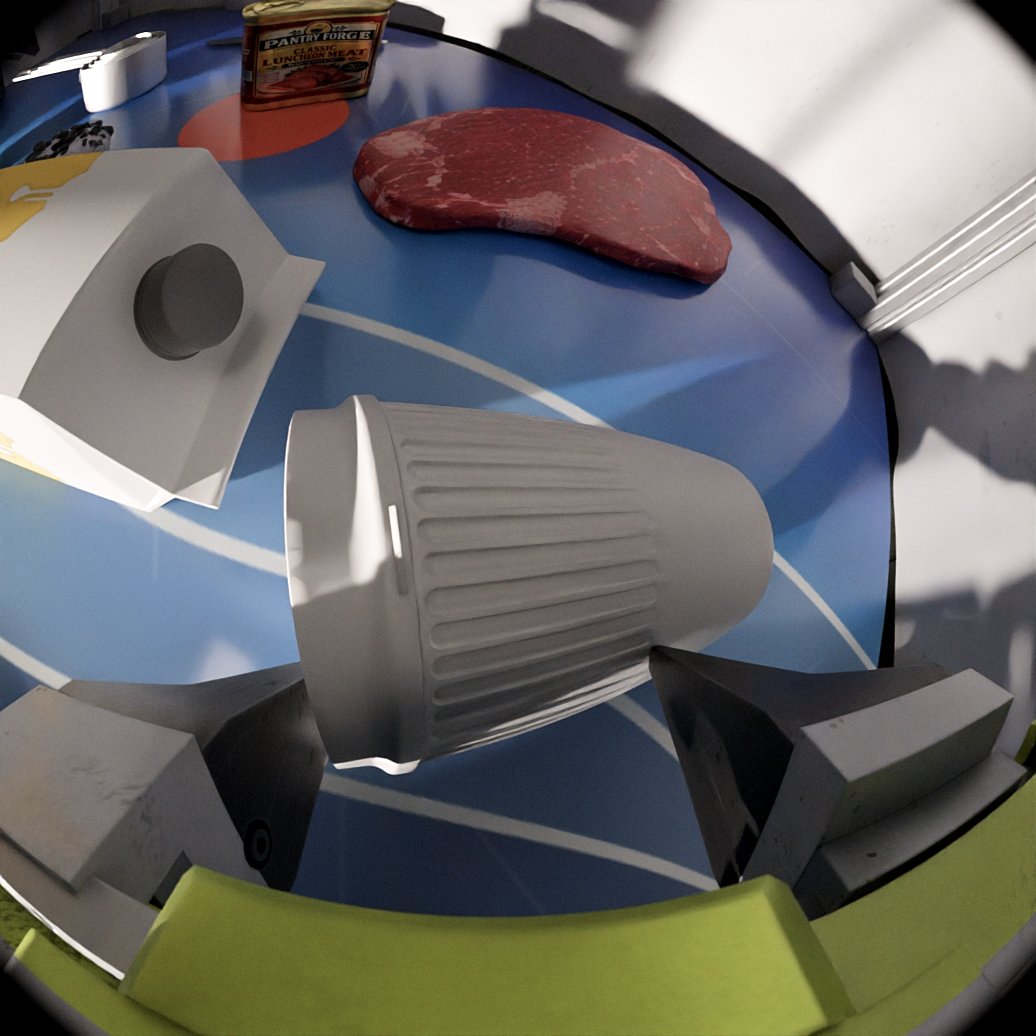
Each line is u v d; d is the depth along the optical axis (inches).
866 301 13.45
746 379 10.11
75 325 2.52
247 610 5.50
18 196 2.16
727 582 4.63
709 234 10.51
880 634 9.86
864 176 10.69
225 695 2.36
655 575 3.94
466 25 11.48
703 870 6.53
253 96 7.19
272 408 6.31
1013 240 6.85
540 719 3.89
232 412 4.40
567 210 8.72
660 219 9.86
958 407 10.50
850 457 11.15
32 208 2.27
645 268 9.61
